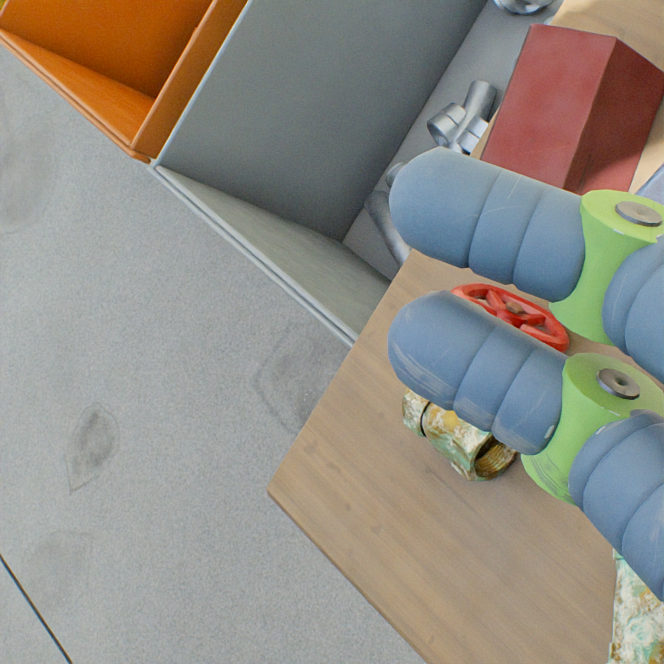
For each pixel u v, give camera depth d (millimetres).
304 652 1721
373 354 673
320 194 1326
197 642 1855
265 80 1211
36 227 2361
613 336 154
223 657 1815
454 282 649
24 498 2201
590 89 558
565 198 158
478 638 592
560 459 159
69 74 1415
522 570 585
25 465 2220
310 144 1284
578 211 156
